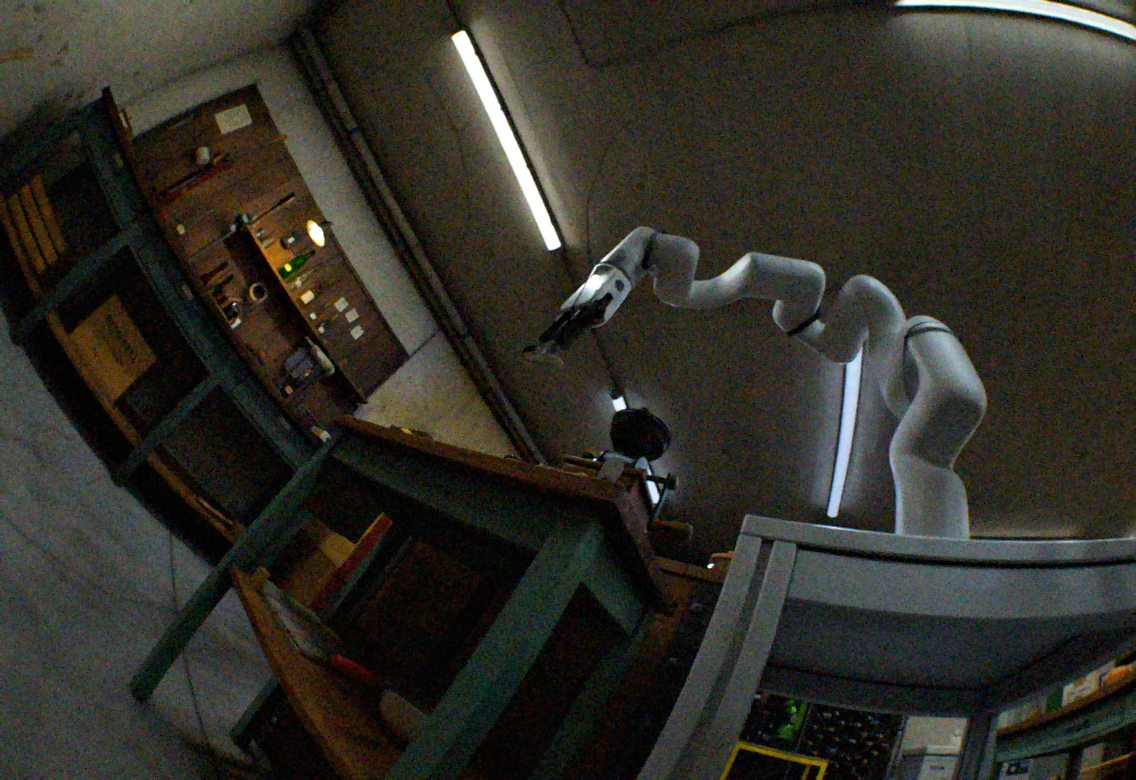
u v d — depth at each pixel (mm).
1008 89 557
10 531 233
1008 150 689
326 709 310
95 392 889
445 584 768
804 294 646
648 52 1238
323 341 2097
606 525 393
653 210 1713
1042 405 1043
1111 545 67
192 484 1440
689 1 1023
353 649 688
